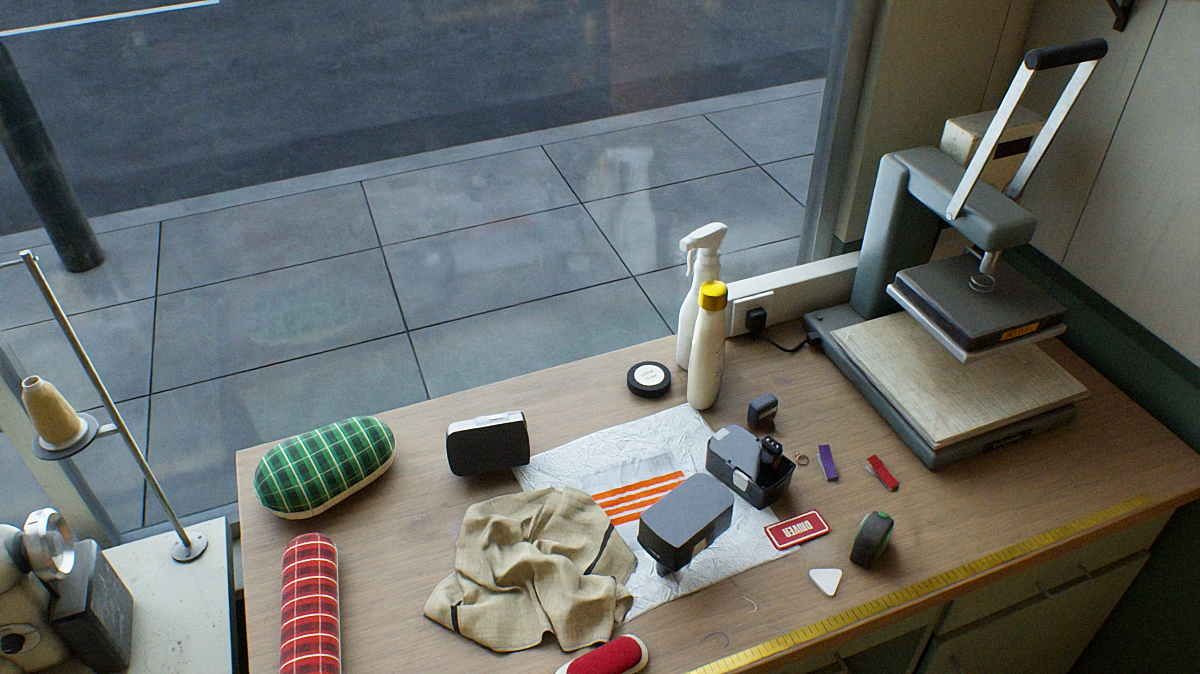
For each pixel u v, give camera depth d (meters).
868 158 1.539
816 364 1.534
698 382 1.403
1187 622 1.464
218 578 1.371
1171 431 1.406
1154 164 1.318
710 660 1.095
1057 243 1.544
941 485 1.309
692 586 1.181
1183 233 1.299
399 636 1.132
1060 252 1.543
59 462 1.359
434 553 1.235
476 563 1.214
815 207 1.638
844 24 1.408
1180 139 1.266
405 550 1.240
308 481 1.248
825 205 1.622
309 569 1.146
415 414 1.459
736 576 1.192
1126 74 1.325
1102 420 1.407
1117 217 1.407
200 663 1.254
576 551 1.219
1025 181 1.251
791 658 1.113
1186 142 1.258
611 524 1.247
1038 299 1.301
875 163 1.553
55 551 1.110
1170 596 1.487
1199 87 1.217
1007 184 1.430
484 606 1.137
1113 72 1.346
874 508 1.278
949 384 1.376
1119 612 1.612
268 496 1.243
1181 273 1.319
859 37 1.410
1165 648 1.524
